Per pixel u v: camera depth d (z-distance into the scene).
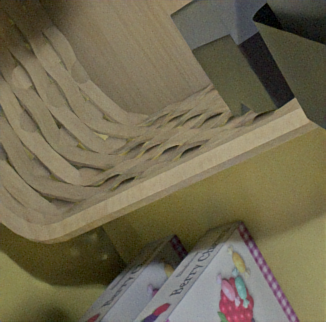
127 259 0.538
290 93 0.098
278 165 0.462
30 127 0.461
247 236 0.483
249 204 0.480
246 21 0.094
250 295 0.467
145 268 0.486
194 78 0.462
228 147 0.351
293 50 0.059
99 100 0.490
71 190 0.440
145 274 0.483
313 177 0.454
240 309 0.458
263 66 0.098
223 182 0.483
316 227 0.464
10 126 0.452
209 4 0.097
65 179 0.449
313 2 0.057
